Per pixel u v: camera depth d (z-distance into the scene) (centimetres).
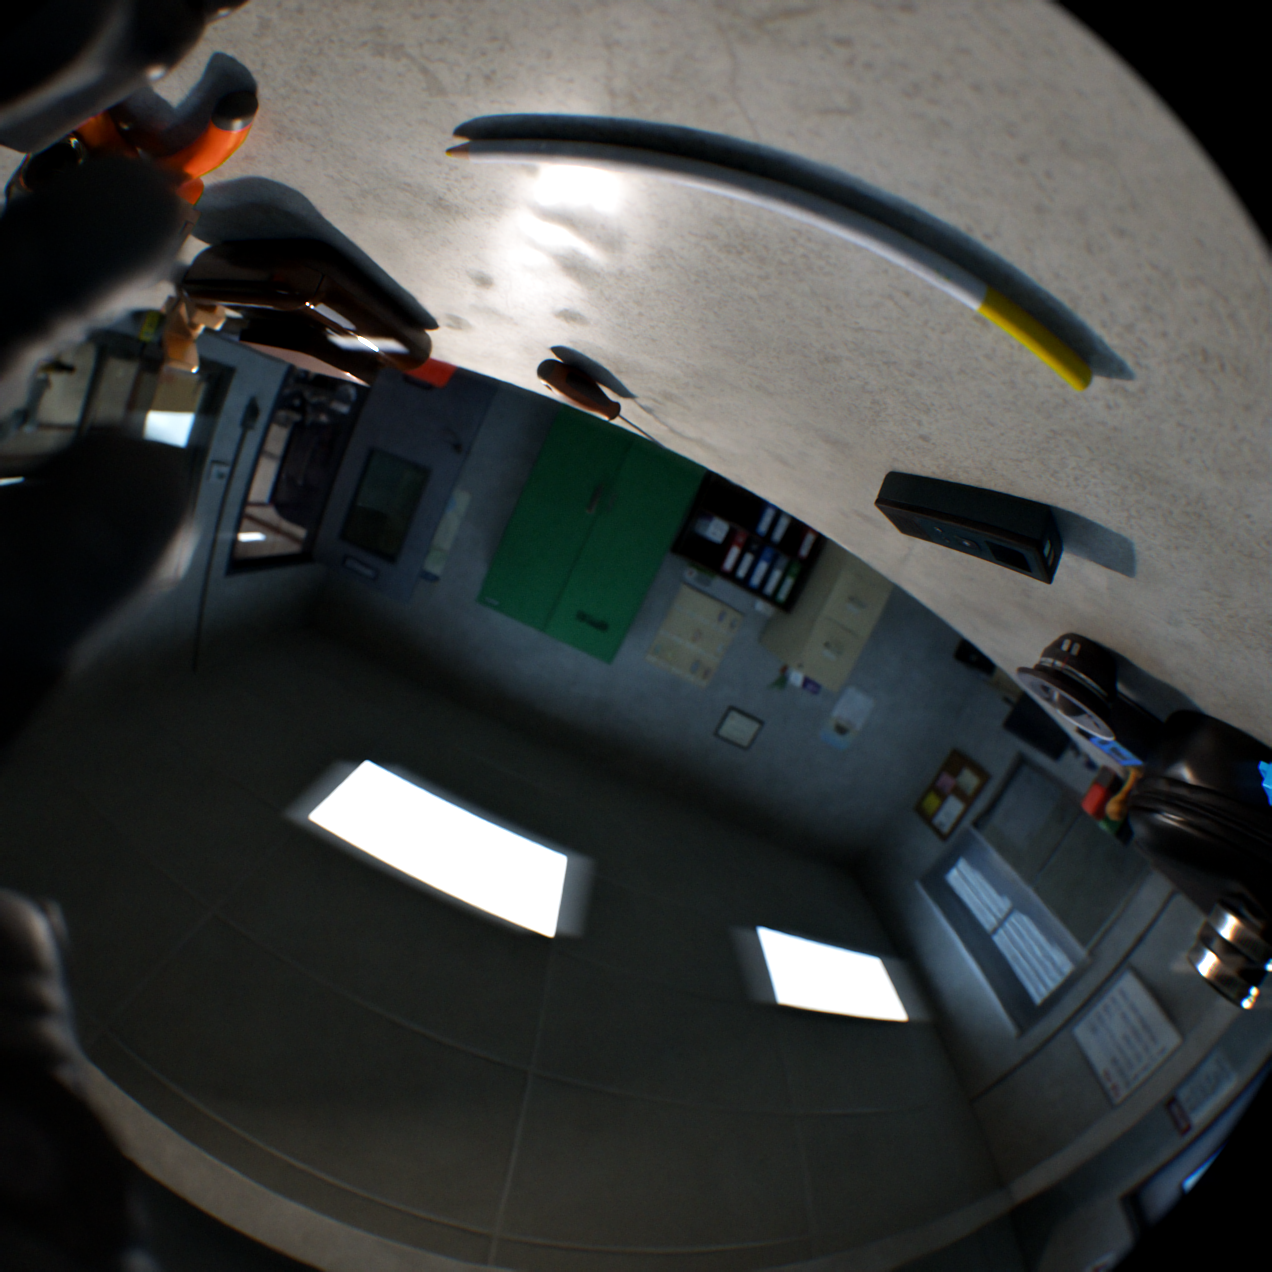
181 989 90.2
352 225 16.1
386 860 180.7
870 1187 76.0
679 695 329.8
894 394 13.3
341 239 18.0
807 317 12.1
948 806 272.4
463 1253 52.7
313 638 337.7
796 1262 49.5
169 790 152.9
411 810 216.9
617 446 249.5
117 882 105.3
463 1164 80.5
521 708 348.9
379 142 9.0
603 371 29.0
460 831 218.8
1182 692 9.7
